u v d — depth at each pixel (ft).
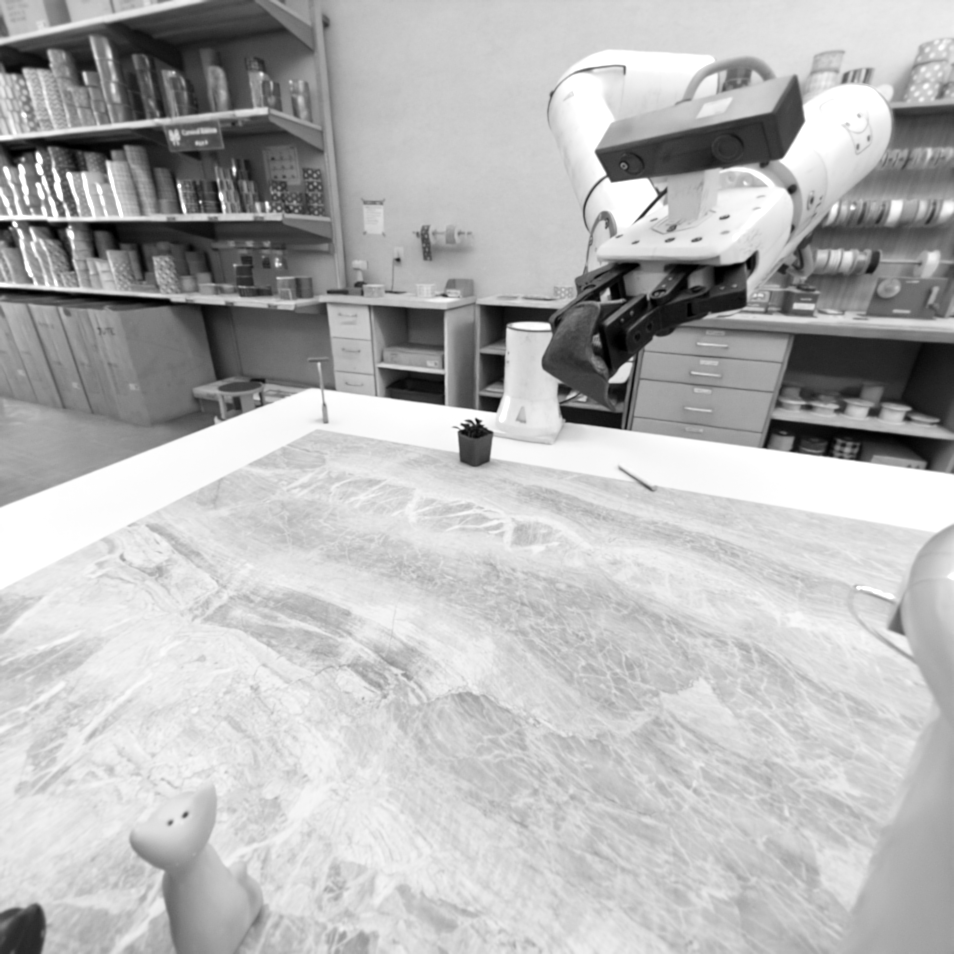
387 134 9.333
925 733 0.570
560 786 1.158
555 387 3.218
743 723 1.320
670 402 7.353
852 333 6.129
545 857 1.022
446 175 9.216
